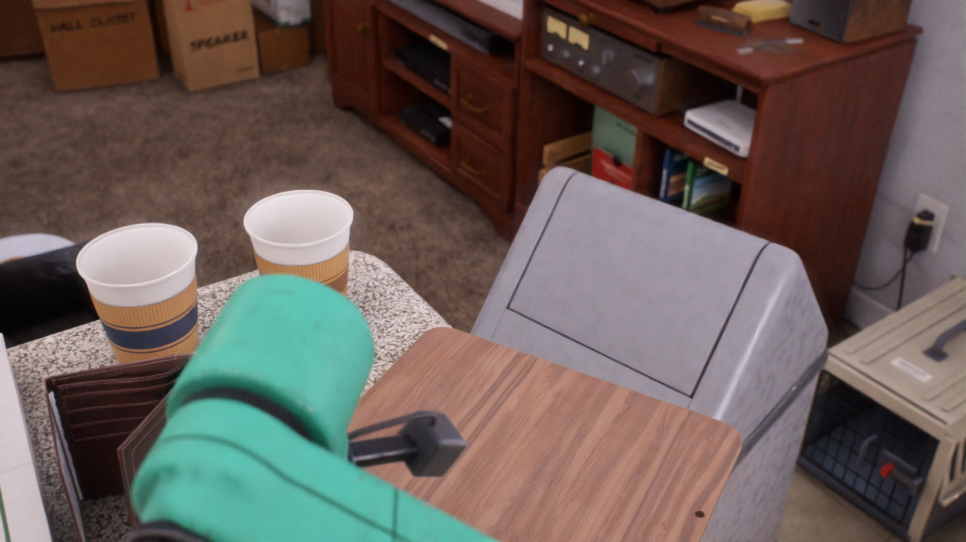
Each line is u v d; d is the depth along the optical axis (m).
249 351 0.355
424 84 2.947
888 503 1.834
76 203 2.913
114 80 3.647
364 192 2.969
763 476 1.288
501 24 2.442
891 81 1.968
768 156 1.862
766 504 1.359
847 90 1.901
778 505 1.420
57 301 1.892
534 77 2.437
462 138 2.764
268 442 0.336
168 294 0.745
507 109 2.506
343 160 3.148
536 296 1.214
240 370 0.348
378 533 0.336
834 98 1.890
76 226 2.805
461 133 2.749
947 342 1.870
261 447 0.333
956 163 2.057
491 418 0.754
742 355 1.073
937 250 2.155
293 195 0.843
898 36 1.899
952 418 1.693
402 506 0.348
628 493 0.689
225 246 2.707
